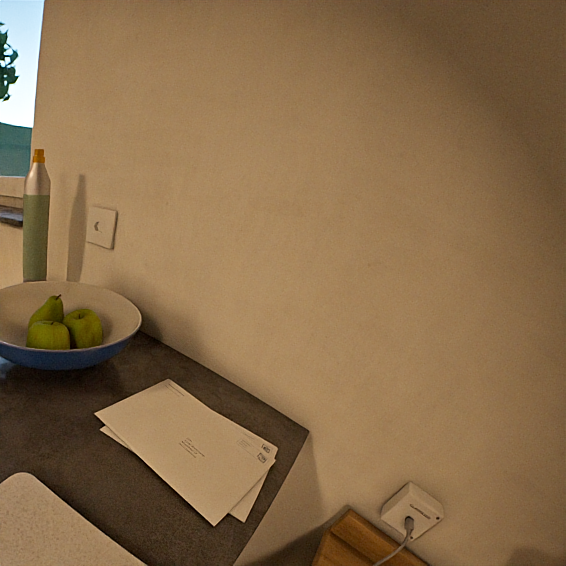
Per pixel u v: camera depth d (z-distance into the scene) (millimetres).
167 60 357
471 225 224
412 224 274
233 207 433
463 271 252
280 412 533
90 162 568
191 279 550
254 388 557
